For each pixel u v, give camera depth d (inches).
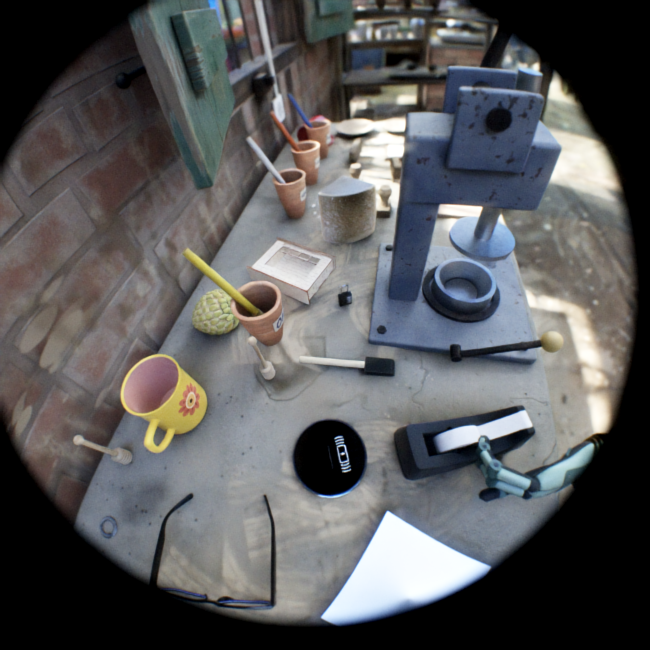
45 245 13.03
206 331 19.51
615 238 63.37
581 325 50.70
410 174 12.70
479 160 10.97
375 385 17.00
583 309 52.77
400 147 34.72
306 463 14.52
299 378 17.93
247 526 13.14
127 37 15.04
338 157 35.99
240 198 32.08
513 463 13.15
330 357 18.56
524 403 14.92
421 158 12.01
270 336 18.25
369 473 14.07
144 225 19.44
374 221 24.49
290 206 27.21
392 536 11.62
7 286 11.30
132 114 17.04
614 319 49.85
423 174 12.54
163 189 20.75
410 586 10.15
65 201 13.78
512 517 11.59
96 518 13.68
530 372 15.96
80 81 13.03
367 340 18.98
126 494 14.56
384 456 14.47
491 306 18.19
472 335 17.44
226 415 17.02
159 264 21.41
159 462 15.62
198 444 16.09
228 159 28.90
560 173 84.46
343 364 17.71
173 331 21.68
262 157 25.01
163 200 20.90
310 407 16.69
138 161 18.19
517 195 12.03
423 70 64.29
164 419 14.47
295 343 19.55
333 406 16.55
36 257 12.63
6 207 10.77
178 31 10.98
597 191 76.17
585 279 57.22
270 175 35.30
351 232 24.13
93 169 15.13
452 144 10.81
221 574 11.80
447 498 12.77
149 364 15.89
